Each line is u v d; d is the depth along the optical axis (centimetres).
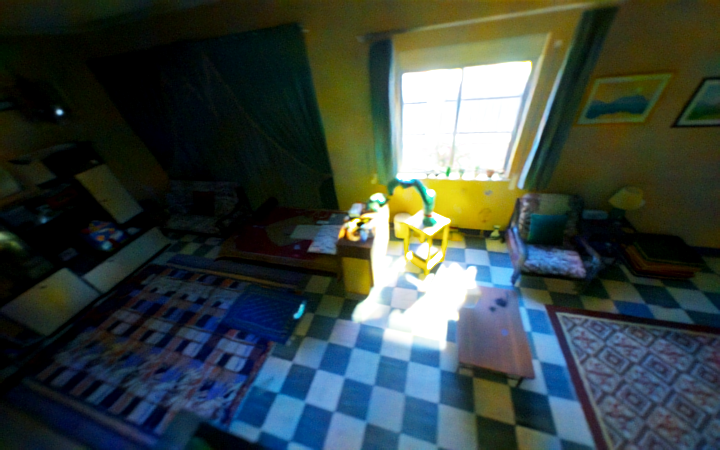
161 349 290.9
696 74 212.6
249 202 476.8
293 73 283.2
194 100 363.3
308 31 272.7
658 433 186.1
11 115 299.9
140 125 409.3
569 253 282.3
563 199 282.4
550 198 286.3
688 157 249.6
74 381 272.9
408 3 235.3
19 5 216.8
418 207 378.9
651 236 294.8
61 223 347.5
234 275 373.6
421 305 295.6
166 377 264.1
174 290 363.7
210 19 292.9
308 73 282.9
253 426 220.7
